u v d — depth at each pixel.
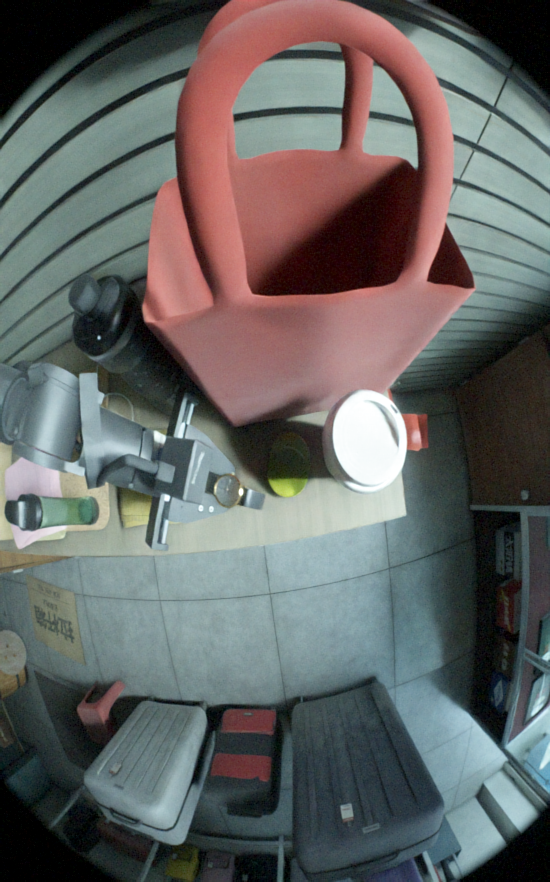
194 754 0.698
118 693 0.937
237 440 0.358
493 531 1.029
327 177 0.168
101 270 0.289
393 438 0.231
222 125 0.060
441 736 0.919
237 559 1.104
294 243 0.234
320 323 0.147
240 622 1.065
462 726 0.917
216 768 0.620
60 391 0.149
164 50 0.073
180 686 1.016
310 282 0.301
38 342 0.353
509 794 0.520
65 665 1.009
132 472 0.204
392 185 0.170
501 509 0.863
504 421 0.801
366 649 1.032
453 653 1.002
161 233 0.152
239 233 0.091
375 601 1.063
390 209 0.195
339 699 0.902
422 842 0.242
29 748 0.760
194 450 0.183
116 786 0.402
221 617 1.069
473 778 0.813
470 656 0.991
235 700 1.006
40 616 1.047
